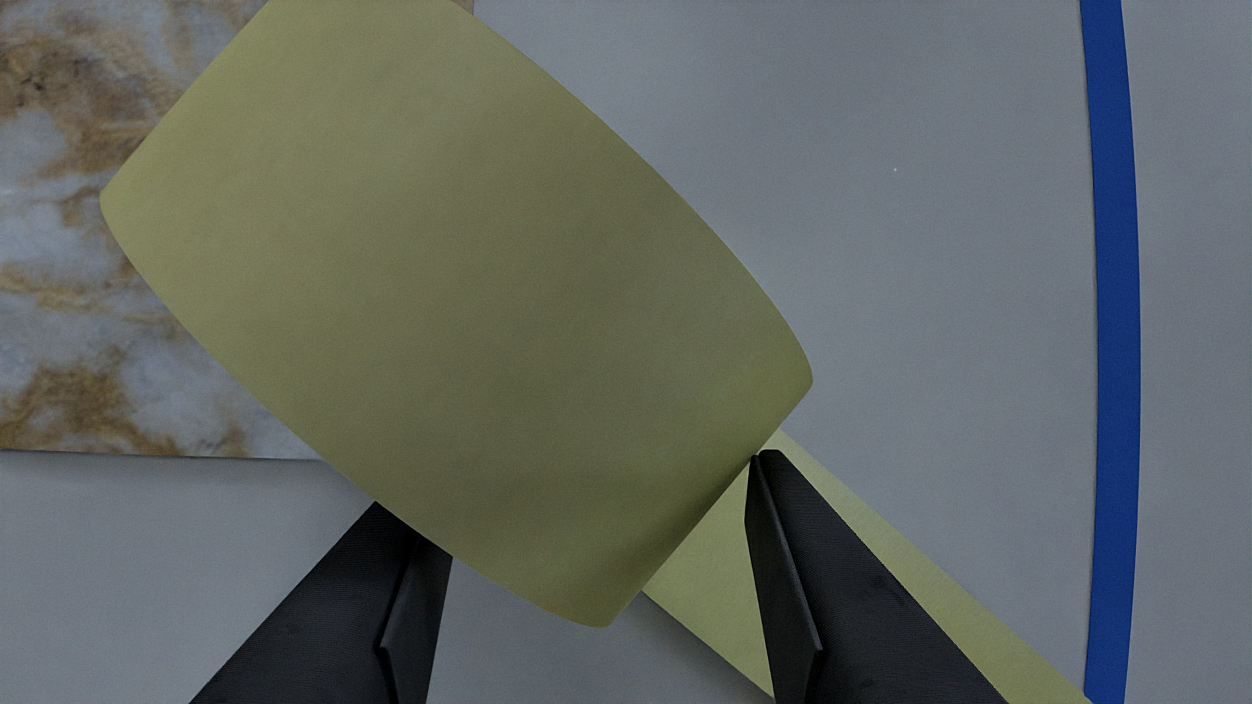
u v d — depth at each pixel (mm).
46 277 204
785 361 122
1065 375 208
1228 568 207
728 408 118
